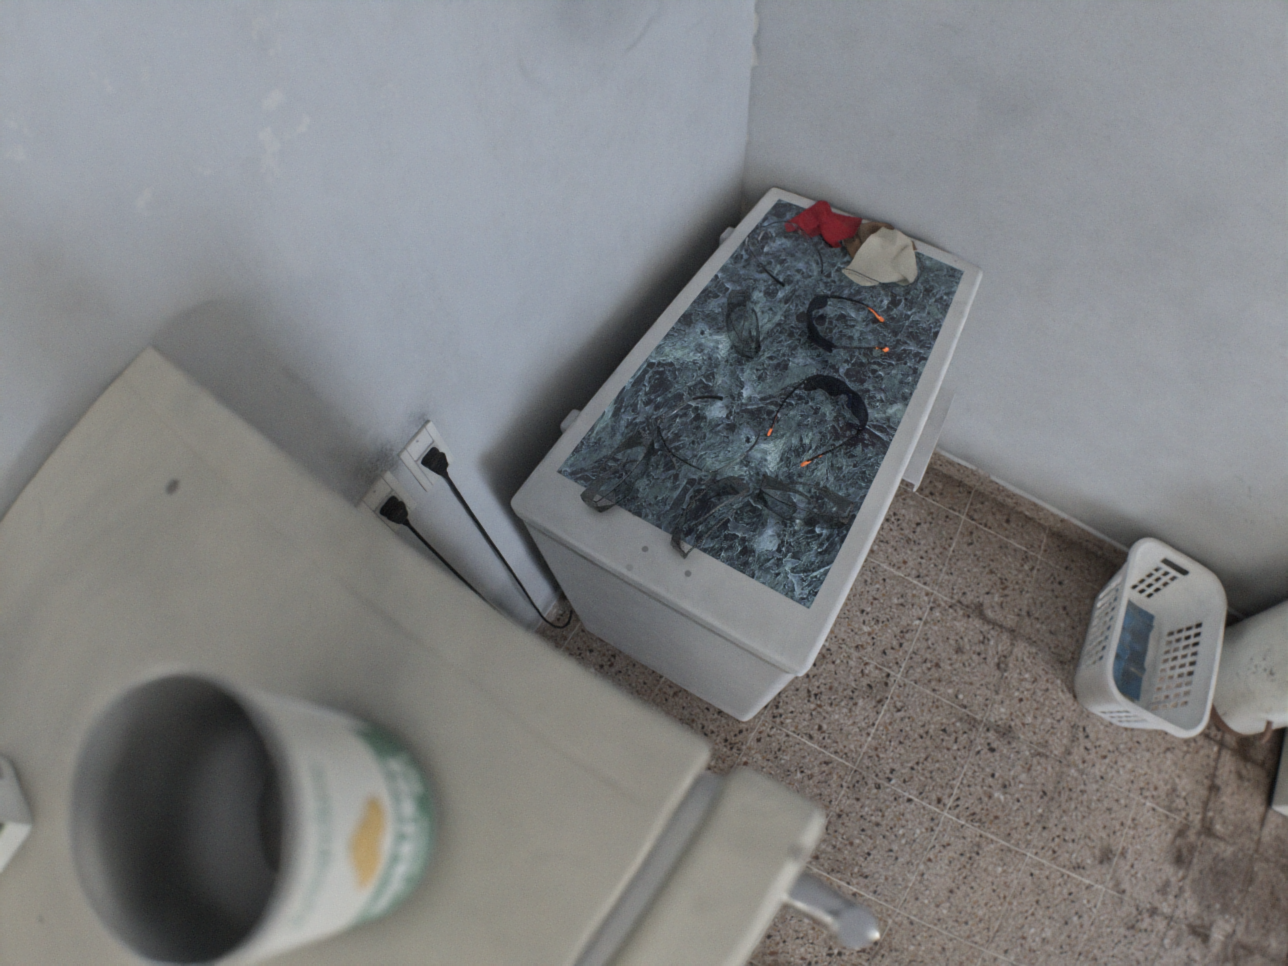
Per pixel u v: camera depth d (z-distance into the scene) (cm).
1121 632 161.0
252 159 45.5
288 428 65.2
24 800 23.3
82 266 36.1
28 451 37.5
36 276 32.8
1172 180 85.7
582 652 173.1
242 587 30.2
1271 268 82.7
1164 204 90.3
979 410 166.0
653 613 106.4
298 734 17.0
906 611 173.6
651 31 85.5
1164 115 77.8
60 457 35.8
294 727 17.1
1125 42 72.7
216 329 51.0
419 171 63.9
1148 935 117.4
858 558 93.2
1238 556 138.4
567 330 111.9
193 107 37.9
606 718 26.5
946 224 126.5
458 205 72.3
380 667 27.9
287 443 66.0
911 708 159.6
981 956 123.6
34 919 19.9
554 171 85.2
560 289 103.1
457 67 59.8
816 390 109.0
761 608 90.2
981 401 162.8
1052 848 135.5
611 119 90.0
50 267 33.6
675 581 93.0
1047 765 147.3
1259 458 113.3
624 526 97.9
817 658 168.7
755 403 108.1
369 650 28.3
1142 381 123.4
